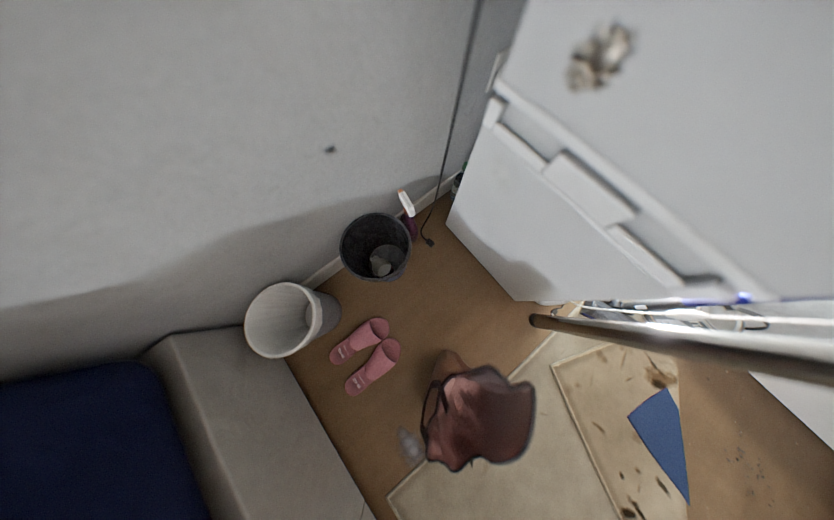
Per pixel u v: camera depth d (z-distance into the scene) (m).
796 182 0.142
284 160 0.306
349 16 0.221
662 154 0.190
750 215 0.169
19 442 0.222
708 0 0.127
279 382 0.581
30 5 0.118
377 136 0.390
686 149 0.176
